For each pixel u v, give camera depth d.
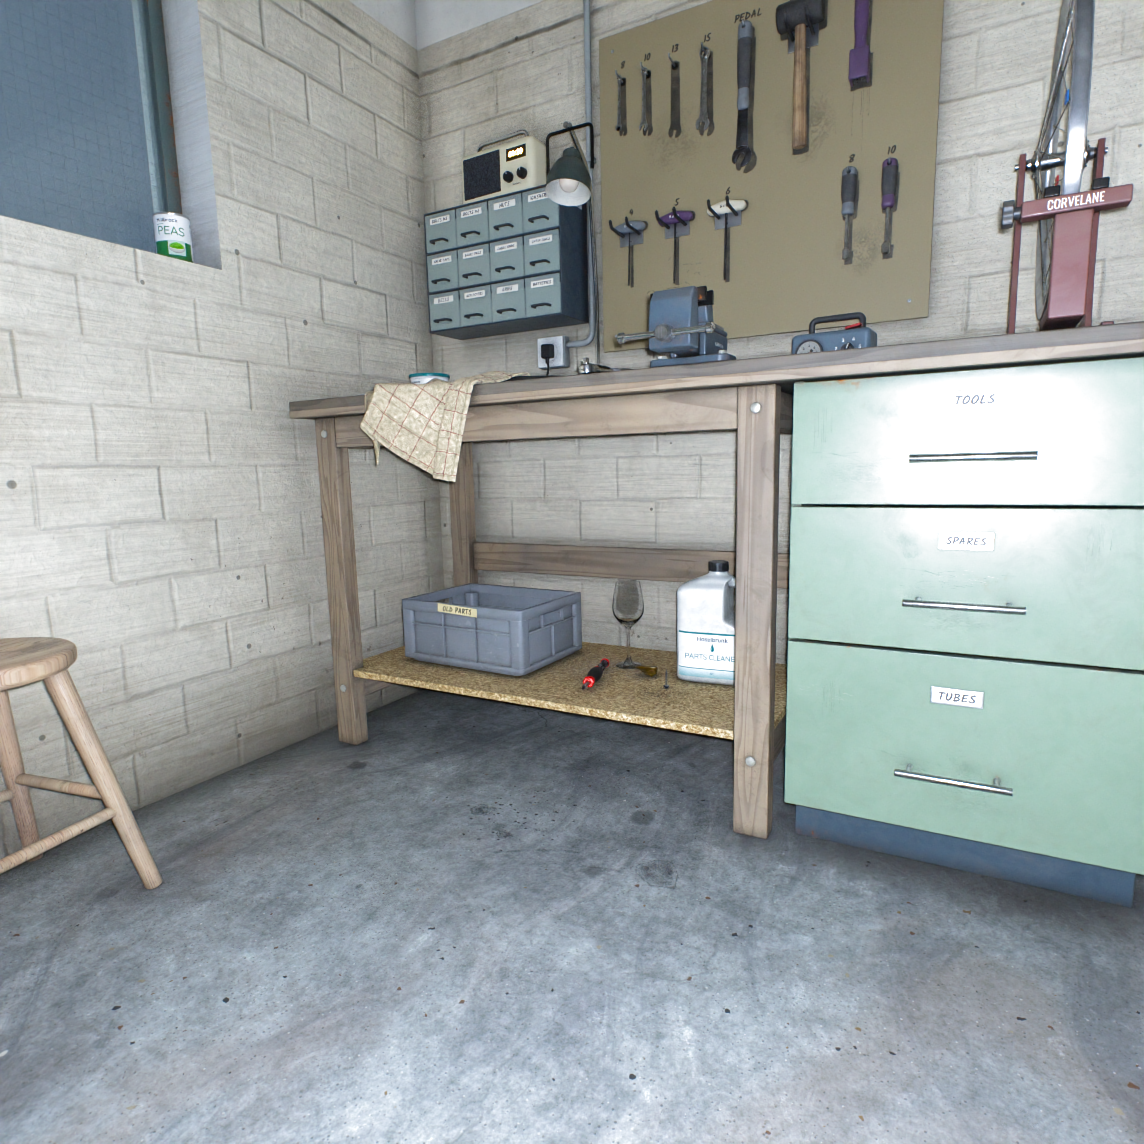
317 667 1.999
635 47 1.854
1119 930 1.101
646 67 1.848
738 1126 0.791
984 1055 0.877
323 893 1.247
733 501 1.931
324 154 1.926
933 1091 0.829
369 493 2.136
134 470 1.535
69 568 1.434
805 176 1.703
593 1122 0.800
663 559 1.998
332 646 1.906
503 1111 0.816
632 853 1.352
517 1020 0.950
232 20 1.676
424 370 2.318
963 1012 0.946
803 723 1.299
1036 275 1.429
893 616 1.199
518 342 2.184
